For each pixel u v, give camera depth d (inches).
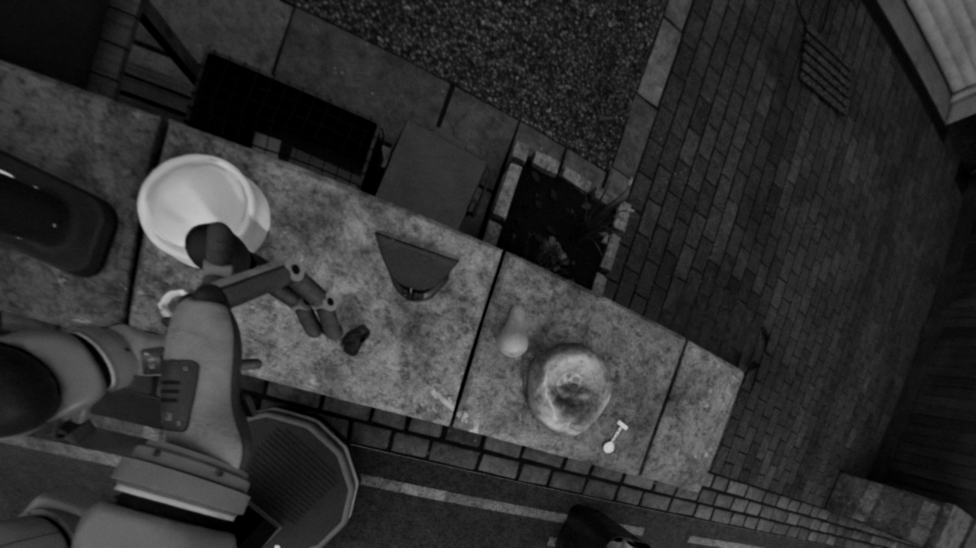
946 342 111.30
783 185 78.57
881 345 111.05
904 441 119.72
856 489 114.17
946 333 111.60
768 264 83.47
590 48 55.68
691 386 39.22
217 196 17.96
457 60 49.66
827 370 102.74
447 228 26.63
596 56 56.46
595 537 68.13
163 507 5.77
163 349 12.23
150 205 17.58
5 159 14.52
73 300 18.68
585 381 33.47
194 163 17.74
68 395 9.46
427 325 28.18
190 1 35.29
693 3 58.89
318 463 51.39
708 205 73.10
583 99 58.19
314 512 53.01
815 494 117.93
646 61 59.61
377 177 47.61
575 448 36.13
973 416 100.92
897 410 123.54
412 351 28.33
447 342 29.13
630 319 34.35
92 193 17.52
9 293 17.08
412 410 29.66
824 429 109.86
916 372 119.20
